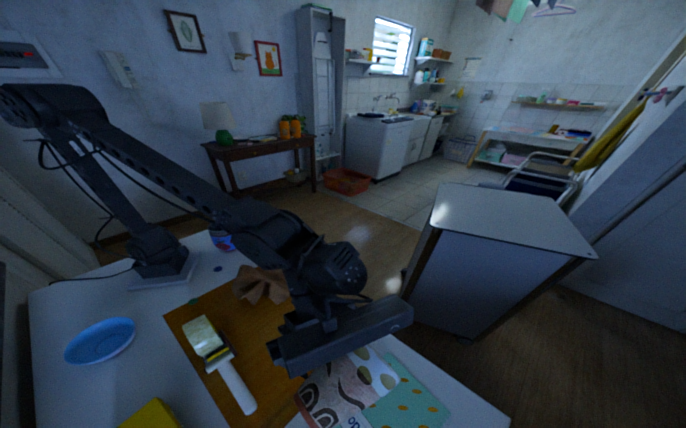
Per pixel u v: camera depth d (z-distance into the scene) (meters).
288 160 2.527
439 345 1.151
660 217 1.074
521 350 1.141
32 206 1.161
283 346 0.188
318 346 0.186
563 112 3.009
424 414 0.403
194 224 2.024
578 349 1.153
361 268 0.285
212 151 1.790
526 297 0.809
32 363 0.464
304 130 2.440
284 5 1.734
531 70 3.003
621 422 0.905
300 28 1.847
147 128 1.551
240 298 0.597
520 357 1.111
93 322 0.544
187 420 0.394
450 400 0.430
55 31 1.120
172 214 1.960
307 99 2.189
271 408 0.411
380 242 1.874
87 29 1.180
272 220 0.290
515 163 3.247
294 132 2.044
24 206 1.053
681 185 0.983
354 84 2.612
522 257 0.715
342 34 2.029
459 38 3.297
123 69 1.321
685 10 2.160
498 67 3.191
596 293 1.401
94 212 1.587
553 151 3.271
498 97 3.353
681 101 0.913
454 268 0.847
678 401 0.972
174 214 1.972
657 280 1.196
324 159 2.897
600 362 1.101
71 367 0.460
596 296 1.409
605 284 1.353
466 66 3.408
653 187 1.049
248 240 0.265
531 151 3.430
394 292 1.433
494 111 3.467
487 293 0.870
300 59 2.003
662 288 1.199
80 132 0.320
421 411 0.407
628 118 1.323
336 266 0.246
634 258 1.209
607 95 2.706
